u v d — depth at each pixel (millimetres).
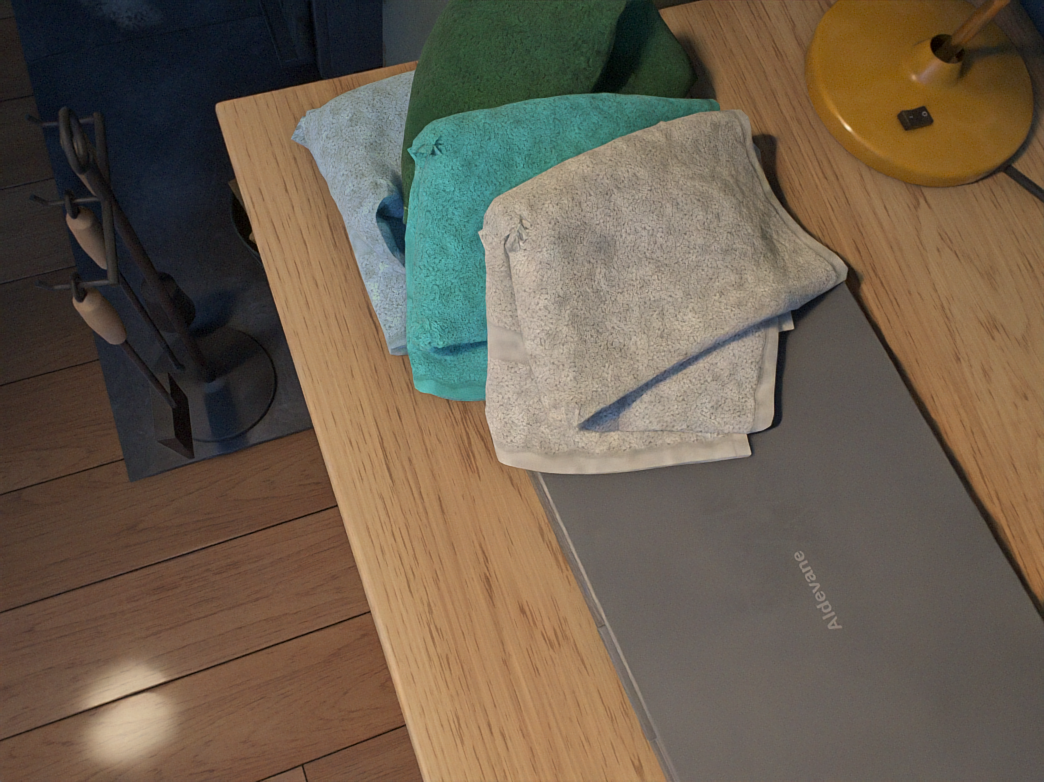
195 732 1093
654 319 456
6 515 1148
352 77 554
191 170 1325
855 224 565
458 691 445
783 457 482
